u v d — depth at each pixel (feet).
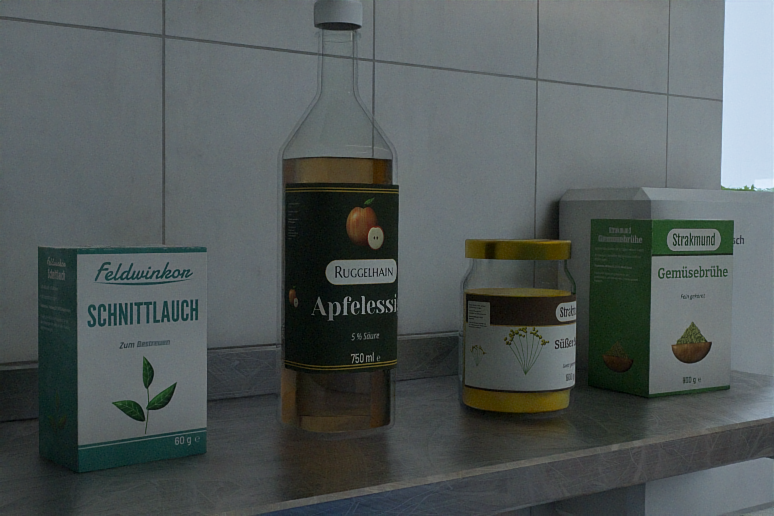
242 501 1.743
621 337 2.867
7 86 2.403
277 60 2.811
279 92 2.818
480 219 3.250
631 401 2.736
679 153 3.790
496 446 2.181
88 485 1.838
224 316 2.749
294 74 2.843
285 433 2.294
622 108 3.605
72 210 2.502
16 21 2.409
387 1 3.013
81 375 1.913
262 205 2.801
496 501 2.009
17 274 2.433
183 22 2.649
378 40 3.000
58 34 2.466
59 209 2.484
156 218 2.627
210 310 2.724
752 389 2.948
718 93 3.906
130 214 2.587
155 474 1.920
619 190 3.206
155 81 2.611
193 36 2.666
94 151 2.528
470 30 3.197
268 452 2.107
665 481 3.203
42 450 2.048
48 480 1.870
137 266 1.978
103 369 1.941
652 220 2.761
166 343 2.025
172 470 1.952
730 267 2.926
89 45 2.510
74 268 1.908
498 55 3.267
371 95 2.993
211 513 1.671
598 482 2.174
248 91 2.763
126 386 1.973
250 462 2.020
